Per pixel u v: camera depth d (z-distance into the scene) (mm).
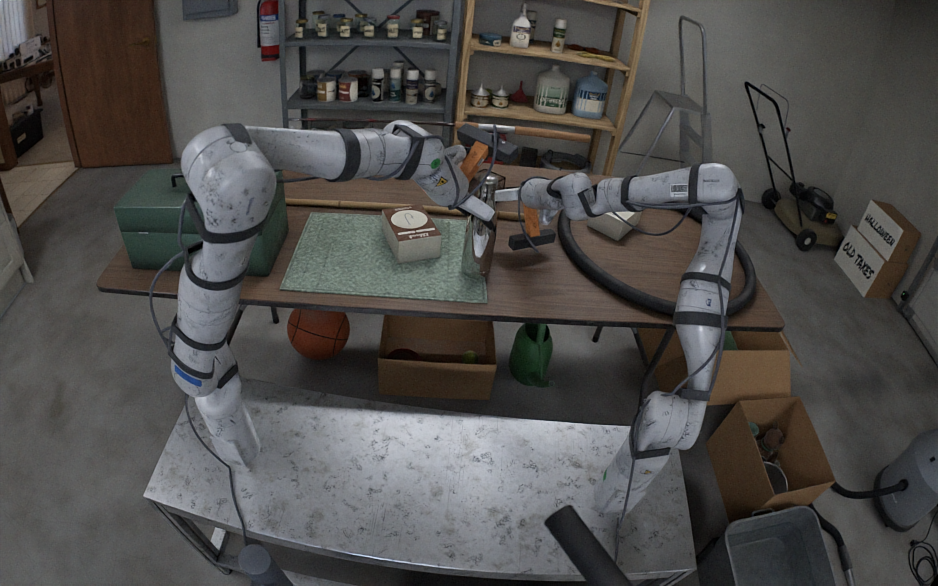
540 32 2706
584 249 1316
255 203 505
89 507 1230
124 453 1431
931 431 1203
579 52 2532
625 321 1106
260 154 502
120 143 2956
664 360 1672
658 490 964
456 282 1159
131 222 1011
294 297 1079
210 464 926
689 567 812
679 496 950
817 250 2965
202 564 1190
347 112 3053
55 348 1732
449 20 2667
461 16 2651
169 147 3026
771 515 1191
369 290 1113
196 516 835
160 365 1769
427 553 839
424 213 1255
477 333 2010
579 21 2646
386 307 1080
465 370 1707
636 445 777
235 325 1534
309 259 1182
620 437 1076
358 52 2790
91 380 1645
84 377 1648
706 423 1769
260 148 553
